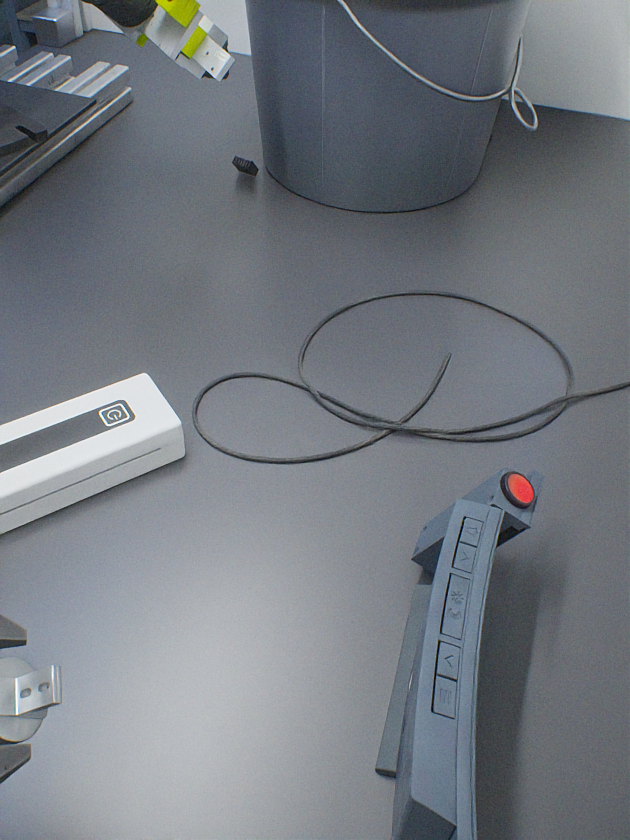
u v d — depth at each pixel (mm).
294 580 466
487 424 557
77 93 853
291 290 668
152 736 399
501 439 550
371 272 690
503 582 469
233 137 862
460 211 766
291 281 677
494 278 688
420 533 470
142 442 499
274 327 633
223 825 371
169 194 774
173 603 453
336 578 468
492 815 377
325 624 446
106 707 409
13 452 486
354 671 427
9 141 724
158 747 396
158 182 790
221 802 378
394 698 411
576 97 922
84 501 504
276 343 619
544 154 853
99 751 393
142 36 633
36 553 475
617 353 621
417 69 647
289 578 467
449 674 335
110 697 413
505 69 707
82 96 819
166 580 464
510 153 853
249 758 393
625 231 748
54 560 472
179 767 389
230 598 457
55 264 686
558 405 578
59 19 1007
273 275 683
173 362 600
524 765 394
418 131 693
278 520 497
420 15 613
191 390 579
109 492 509
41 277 672
